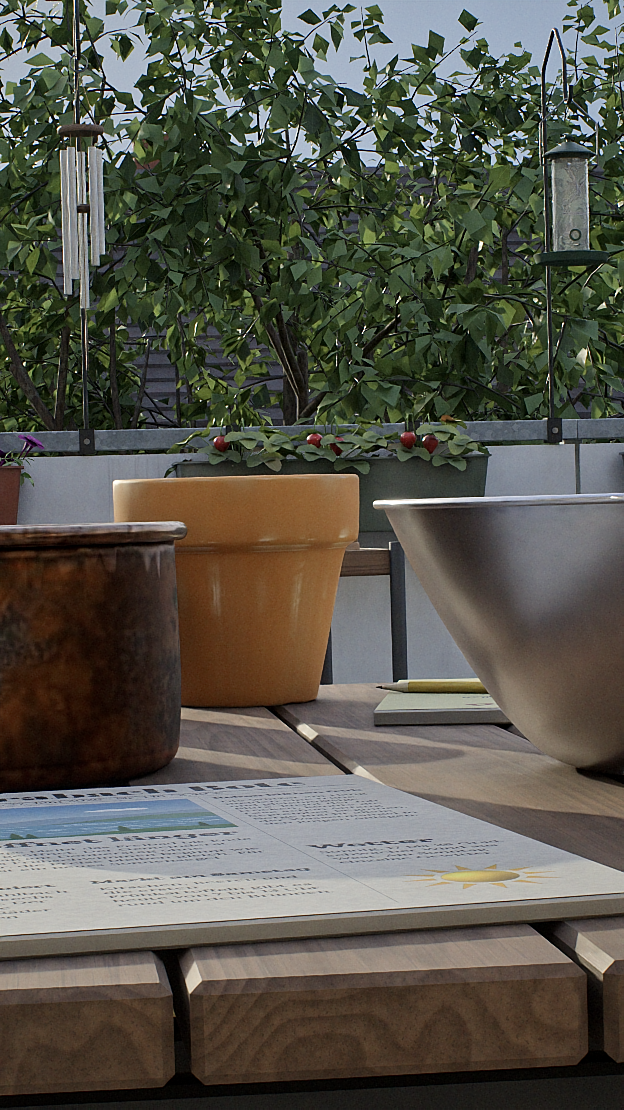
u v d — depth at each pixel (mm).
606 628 917
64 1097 639
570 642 929
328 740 1166
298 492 1351
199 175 11107
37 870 721
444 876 689
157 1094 641
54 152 11670
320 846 757
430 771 1019
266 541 1345
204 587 1358
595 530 898
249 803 872
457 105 14189
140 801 887
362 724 1247
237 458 4658
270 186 10686
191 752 1126
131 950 619
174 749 1047
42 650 972
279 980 580
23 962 607
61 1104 637
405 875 693
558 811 875
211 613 1360
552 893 653
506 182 10361
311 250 9646
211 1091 643
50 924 625
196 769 1051
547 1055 585
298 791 905
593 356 10663
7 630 965
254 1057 577
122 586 1001
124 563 1002
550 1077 652
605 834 812
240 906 646
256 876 698
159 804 876
